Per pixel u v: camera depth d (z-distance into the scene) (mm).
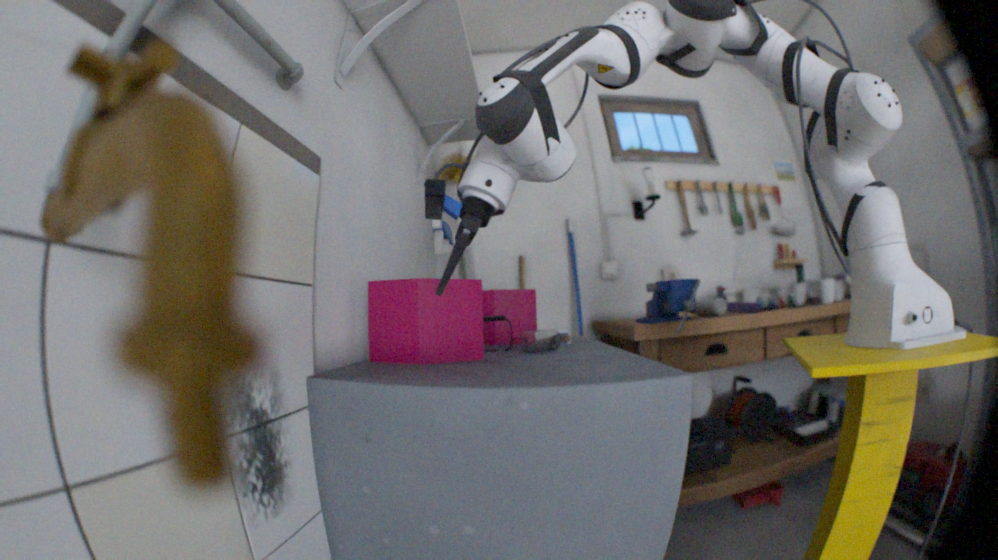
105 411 116
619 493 261
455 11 465
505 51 1670
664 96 1434
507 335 736
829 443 627
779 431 891
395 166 696
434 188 449
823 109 214
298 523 281
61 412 85
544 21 1396
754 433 885
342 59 437
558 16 1345
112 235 134
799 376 1096
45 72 60
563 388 288
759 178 1263
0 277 56
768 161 1249
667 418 261
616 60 372
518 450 291
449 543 292
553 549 267
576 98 1549
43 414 72
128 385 138
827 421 722
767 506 709
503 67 1660
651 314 913
